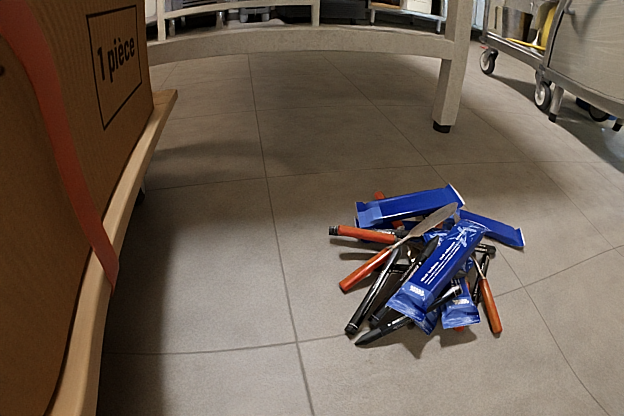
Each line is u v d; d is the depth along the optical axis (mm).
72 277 165
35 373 107
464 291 327
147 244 417
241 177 547
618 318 315
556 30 748
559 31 736
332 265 404
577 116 1094
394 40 565
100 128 227
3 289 99
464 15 538
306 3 1747
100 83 217
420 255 346
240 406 262
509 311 345
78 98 180
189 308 344
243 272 390
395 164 596
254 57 1237
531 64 968
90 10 174
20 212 115
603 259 405
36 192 131
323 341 322
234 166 573
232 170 563
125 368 274
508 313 343
